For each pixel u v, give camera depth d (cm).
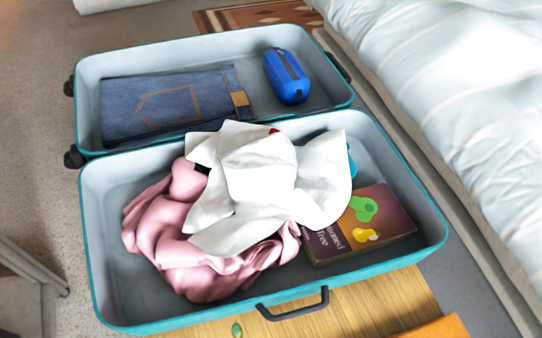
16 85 162.4
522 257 57.9
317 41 130.4
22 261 83.3
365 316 63.9
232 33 97.6
